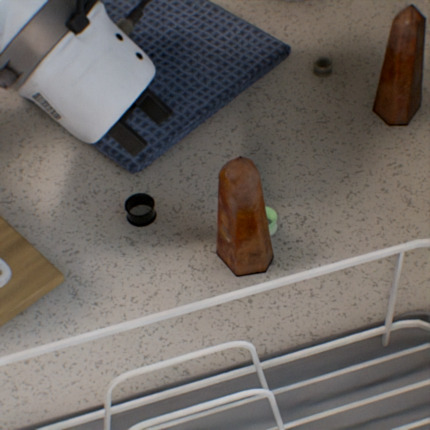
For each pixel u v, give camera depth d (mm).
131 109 607
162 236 690
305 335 637
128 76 593
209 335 639
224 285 663
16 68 574
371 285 661
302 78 788
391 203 705
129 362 627
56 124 761
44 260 668
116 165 733
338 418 598
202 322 645
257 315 648
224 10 825
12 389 617
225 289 661
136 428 501
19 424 602
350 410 601
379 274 666
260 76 785
